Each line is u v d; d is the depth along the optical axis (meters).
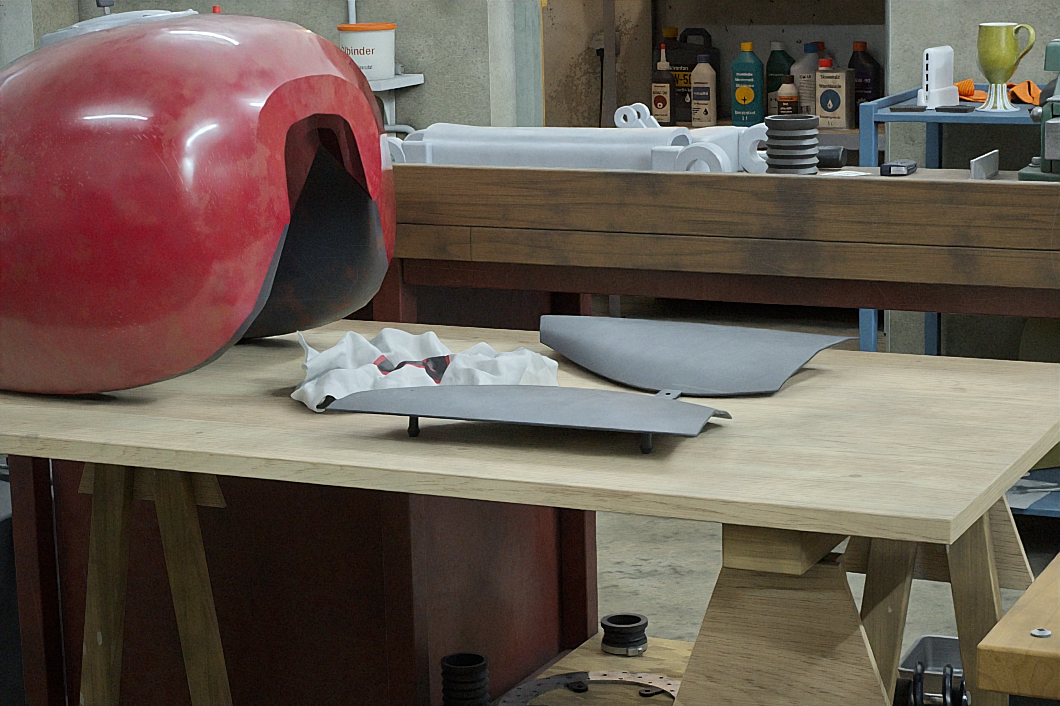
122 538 2.861
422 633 2.938
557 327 2.504
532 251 2.703
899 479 1.978
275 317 2.583
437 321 3.014
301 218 2.535
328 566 3.001
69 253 2.261
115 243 2.245
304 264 2.547
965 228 2.480
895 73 4.760
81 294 2.271
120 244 2.244
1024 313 2.516
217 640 2.840
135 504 3.113
